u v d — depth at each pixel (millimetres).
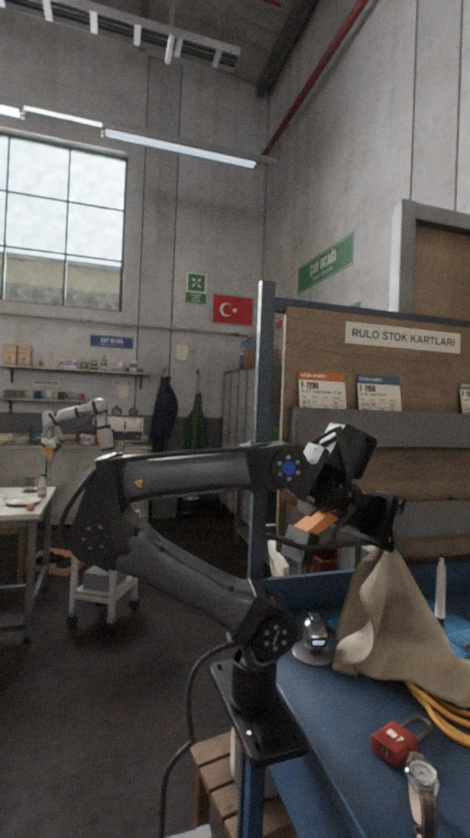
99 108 5059
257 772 774
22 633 2504
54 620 2662
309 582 855
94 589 2613
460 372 972
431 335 946
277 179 5312
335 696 606
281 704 571
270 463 553
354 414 848
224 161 4338
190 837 773
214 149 4235
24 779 1559
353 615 737
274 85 5552
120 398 5148
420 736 523
